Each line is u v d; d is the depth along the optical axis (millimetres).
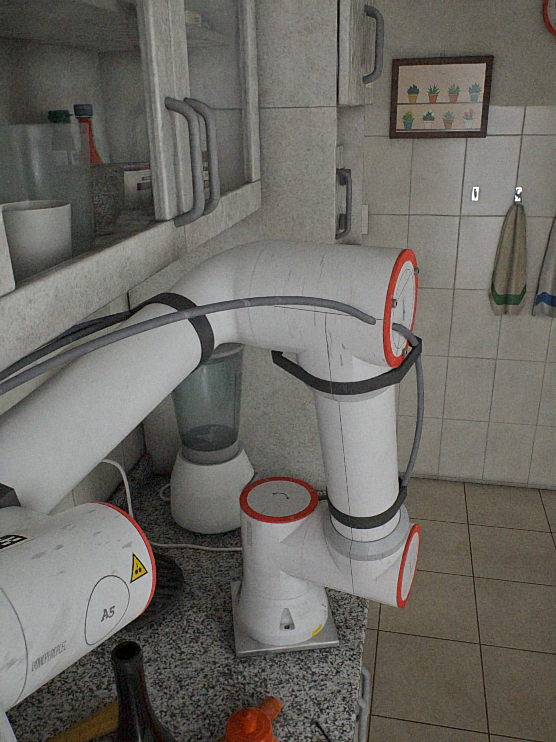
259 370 1283
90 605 332
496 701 1865
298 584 934
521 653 2027
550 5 2179
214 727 837
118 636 986
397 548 822
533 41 2244
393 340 603
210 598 1060
